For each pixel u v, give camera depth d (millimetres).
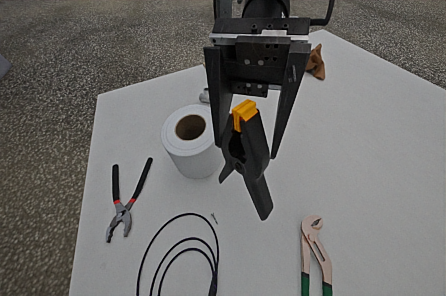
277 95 581
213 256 291
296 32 128
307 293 258
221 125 179
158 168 414
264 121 505
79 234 328
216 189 378
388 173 393
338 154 428
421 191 365
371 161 413
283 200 359
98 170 414
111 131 494
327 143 450
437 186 371
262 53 135
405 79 623
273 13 148
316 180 386
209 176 398
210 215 344
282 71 152
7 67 2481
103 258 303
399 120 496
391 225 326
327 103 549
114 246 314
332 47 795
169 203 361
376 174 392
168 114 533
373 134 465
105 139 475
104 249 311
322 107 538
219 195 369
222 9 464
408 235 315
